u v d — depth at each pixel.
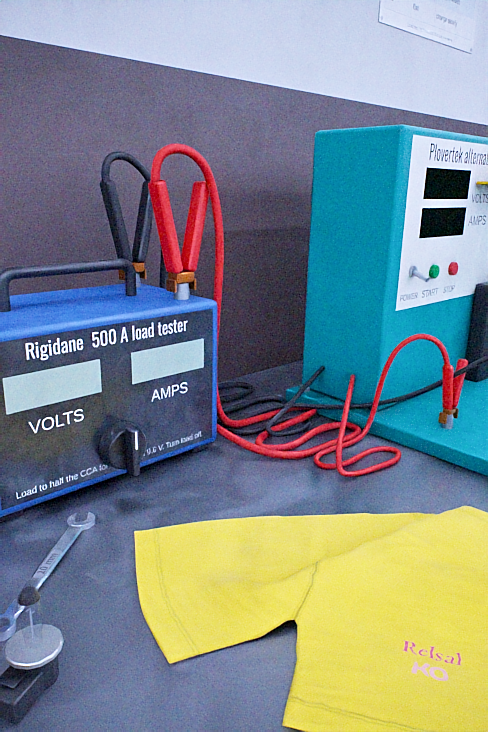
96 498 0.562
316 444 0.690
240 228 0.900
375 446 0.687
